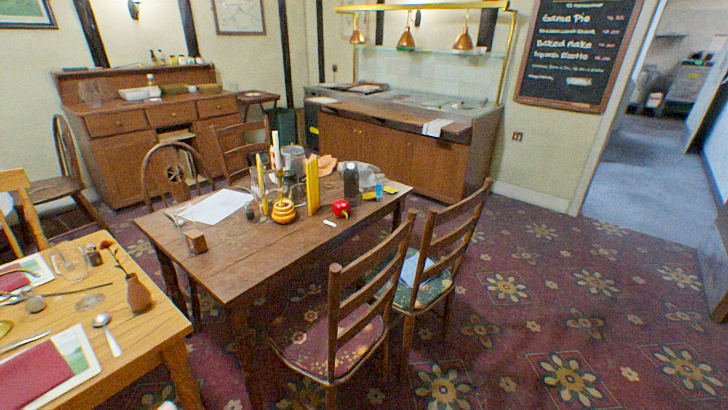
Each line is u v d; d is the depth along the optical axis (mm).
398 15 3417
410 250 1728
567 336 1807
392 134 3130
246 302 1100
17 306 969
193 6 3211
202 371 1581
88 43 2695
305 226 1392
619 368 1640
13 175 1328
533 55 2761
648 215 3043
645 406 1474
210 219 1424
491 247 2540
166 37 3115
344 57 4055
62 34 2568
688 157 4527
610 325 1881
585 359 1681
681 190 3551
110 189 2707
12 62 2411
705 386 1564
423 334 1800
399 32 3476
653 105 6632
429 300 1411
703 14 6162
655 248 2572
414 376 1580
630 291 2135
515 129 3069
